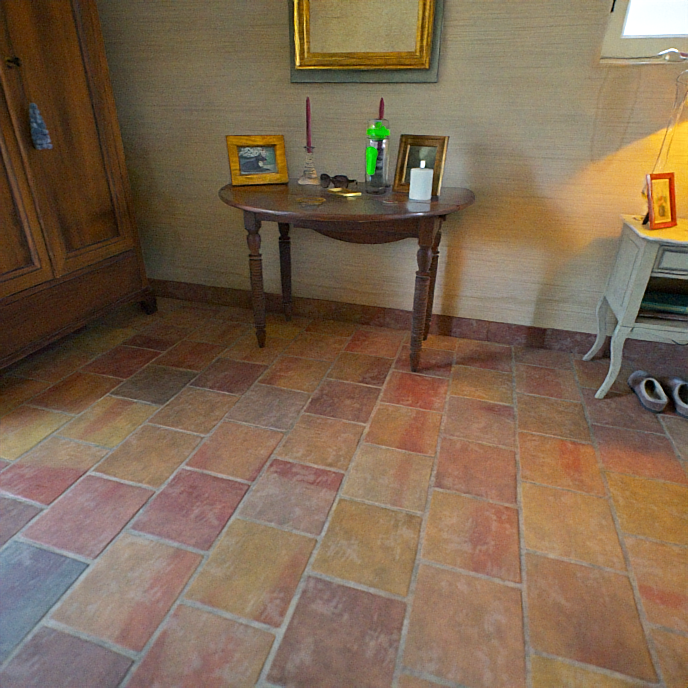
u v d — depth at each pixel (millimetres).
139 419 1698
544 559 1193
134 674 940
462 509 1338
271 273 2498
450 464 1506
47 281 1906
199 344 2233
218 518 1297
